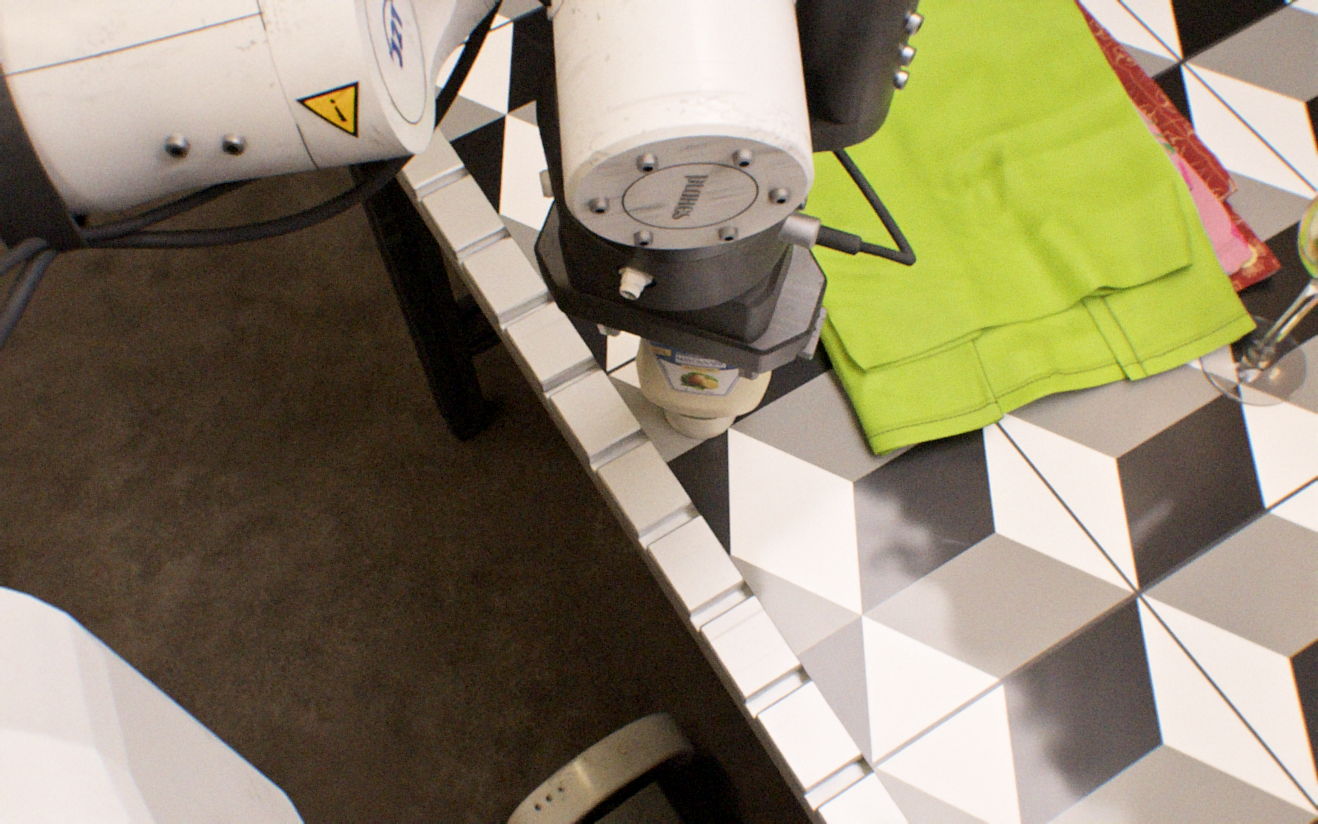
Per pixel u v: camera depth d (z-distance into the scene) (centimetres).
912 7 33.9
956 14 78.3
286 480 150.7
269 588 144.8
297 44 32.2
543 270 51.2
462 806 134.4
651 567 68.0
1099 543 66.7
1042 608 65.1
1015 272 72.3
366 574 145.6
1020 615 65.0
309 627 142.9
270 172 35.6
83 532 147.7
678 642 142.3
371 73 32.6
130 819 5.8
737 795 135.0
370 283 162.8
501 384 156.5
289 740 137.2
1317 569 66.2
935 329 69.6
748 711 64.1
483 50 81.2
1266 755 62.0
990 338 70.2
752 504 67.6
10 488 150.1
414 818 133.7
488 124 78.6
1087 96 76.3
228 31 32.3
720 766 136.3
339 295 162.0
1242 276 73.3
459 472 151.3
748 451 68.9
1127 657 64.0
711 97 29.6
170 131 33.6
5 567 145.8
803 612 64.9
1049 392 68.5
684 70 29.8
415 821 133.6
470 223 75.5
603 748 117.5
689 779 117.7
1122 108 75.3
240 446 152.6
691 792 116.7
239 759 11.9
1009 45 78.2
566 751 136.9
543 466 151.7
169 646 141.9
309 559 146.4
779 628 64.6
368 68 32.4
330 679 140.3
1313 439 69.4
